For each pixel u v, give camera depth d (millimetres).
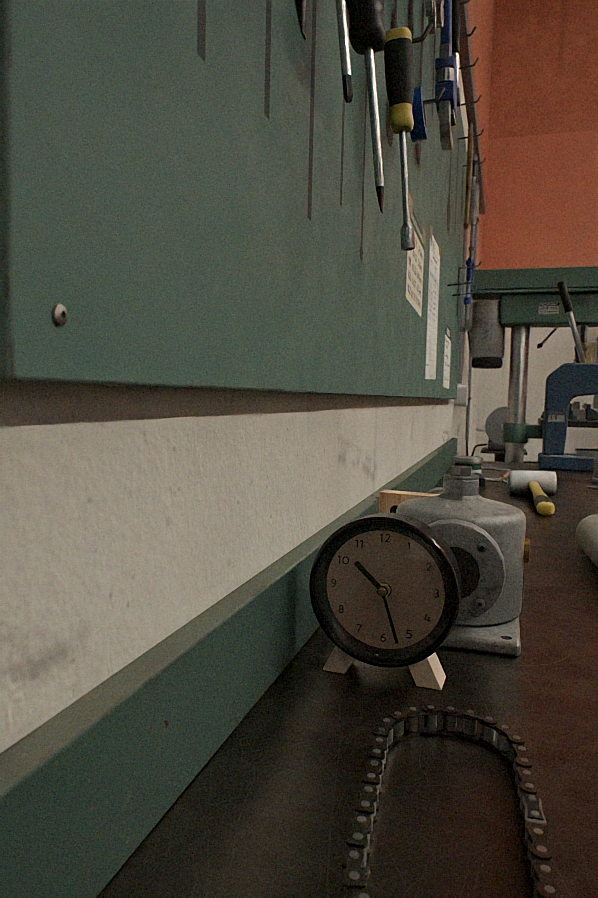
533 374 4498
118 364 286
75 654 303
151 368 312
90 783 277
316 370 585
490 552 573
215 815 344
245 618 441
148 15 296
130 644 349
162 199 315
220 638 402
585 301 2547
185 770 364
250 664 454
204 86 352
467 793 369
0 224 222
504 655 571
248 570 510
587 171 4319
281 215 478
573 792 372
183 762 361
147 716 321
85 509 305
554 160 4373
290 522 607
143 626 361
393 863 312
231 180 391
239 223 405
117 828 299
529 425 2670
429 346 1421
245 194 412
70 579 297
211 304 372
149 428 357
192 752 371
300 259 526
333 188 612
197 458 415
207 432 428
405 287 1062
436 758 404
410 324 1135
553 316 2583
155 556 370
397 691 495
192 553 415
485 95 3783
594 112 4285
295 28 489
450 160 1695
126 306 290
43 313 238
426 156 1237
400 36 694
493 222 4509
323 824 339
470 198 1895
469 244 2984
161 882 296
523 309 2614
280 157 470
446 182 1622
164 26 310
